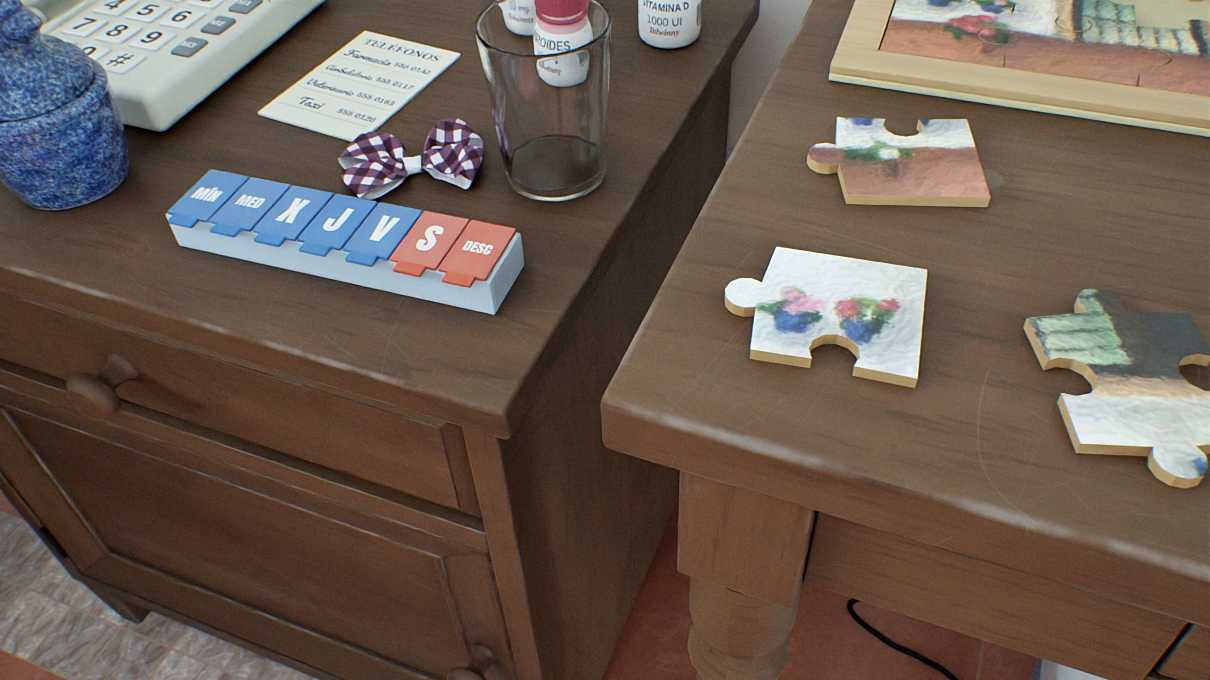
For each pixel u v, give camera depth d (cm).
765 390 33.9
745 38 74.1
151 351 60.9
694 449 33.7
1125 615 36.8
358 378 49.5
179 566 91.5
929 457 31.7
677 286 37.8
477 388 48.0
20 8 53.0
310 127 64.3
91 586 102.9
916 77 45.9
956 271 37.8
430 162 59.6
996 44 47.7
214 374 59.8
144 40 66.3
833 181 42.0
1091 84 44.8
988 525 30.5
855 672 101.6
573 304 52.2
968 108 45.5
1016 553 30.9
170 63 64.5
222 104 67.1
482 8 75.3
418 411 49.5
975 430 32.3
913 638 103.9
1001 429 32.3
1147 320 34.8
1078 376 33.8
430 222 53.1
